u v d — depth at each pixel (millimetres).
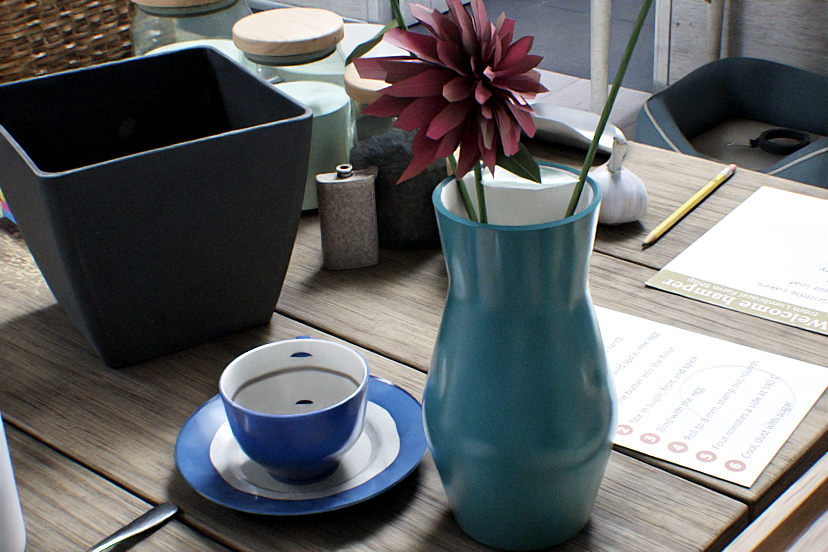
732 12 3276
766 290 1011
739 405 878
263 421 769
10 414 912
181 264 927
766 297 1002
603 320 982
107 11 1502
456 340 713
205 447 839
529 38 599
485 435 711
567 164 1240
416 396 907
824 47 3155
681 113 3019
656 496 799
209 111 1073
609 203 1094
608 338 960
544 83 3637
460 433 719
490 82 593
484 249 674
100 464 856
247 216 932
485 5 4297
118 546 783
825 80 3040
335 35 1121
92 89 1026
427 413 743
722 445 840
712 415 869
